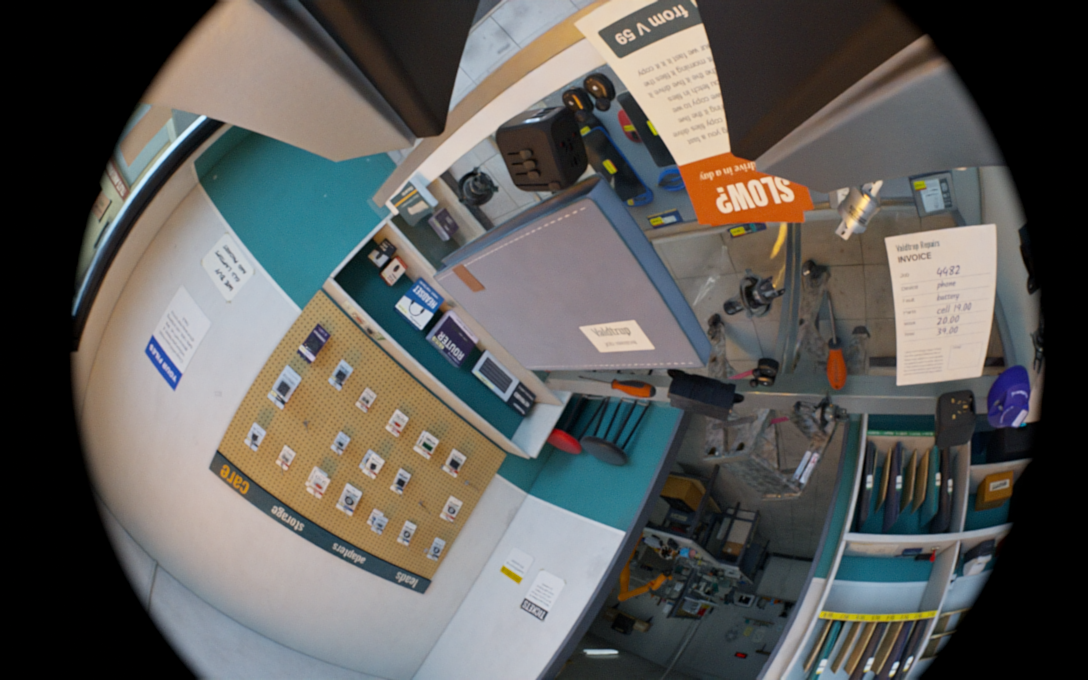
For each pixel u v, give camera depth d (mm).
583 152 292
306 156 1375
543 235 372
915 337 226
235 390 1198
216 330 1120
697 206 283
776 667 815
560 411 2269
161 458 794
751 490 3223
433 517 1925
